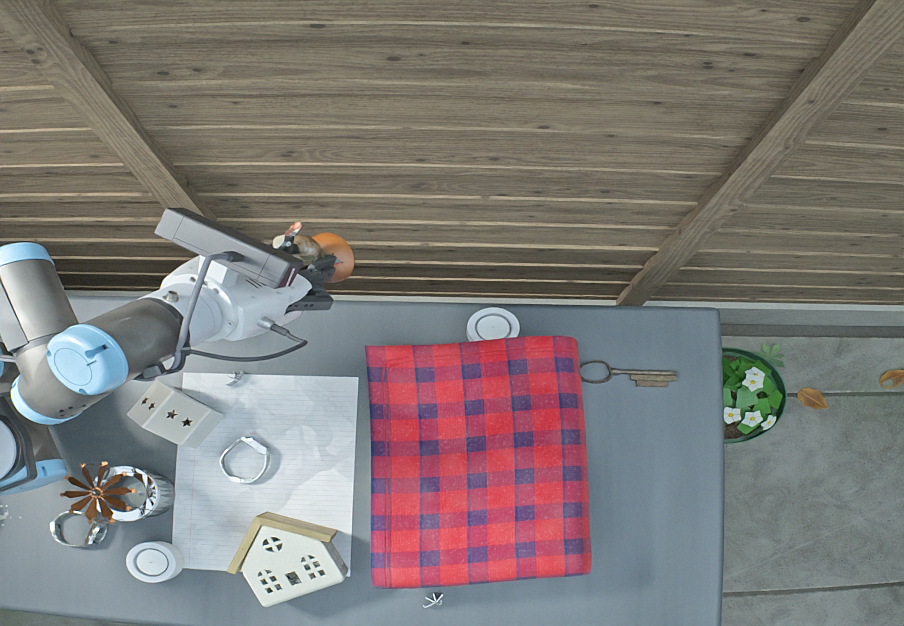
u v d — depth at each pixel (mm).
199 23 669
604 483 1123
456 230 1225
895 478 1667
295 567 1014
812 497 1659
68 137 891
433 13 657
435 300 1613
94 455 1128
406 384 1057
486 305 1190
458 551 1003
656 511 1112
